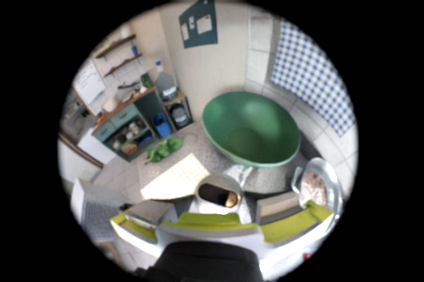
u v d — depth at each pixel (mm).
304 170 151
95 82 476
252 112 349
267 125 322
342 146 102
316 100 128
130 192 1086
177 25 356
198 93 905
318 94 114
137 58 670
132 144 1286
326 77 66
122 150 1218
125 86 809
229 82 473
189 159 314
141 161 329
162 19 353
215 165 298
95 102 646
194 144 349
